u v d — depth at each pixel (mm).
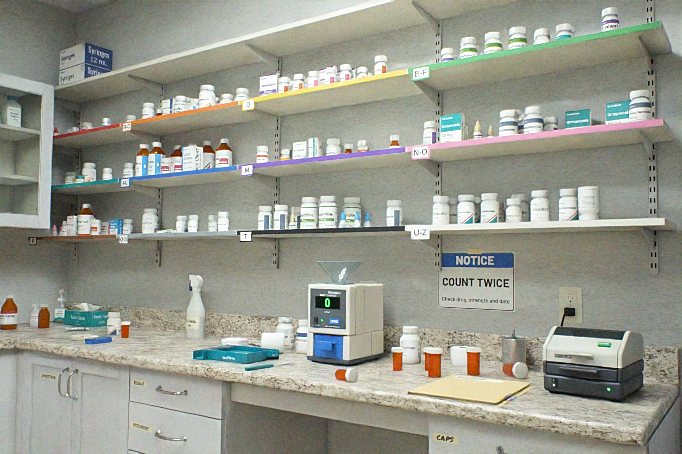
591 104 1962
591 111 1919
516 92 2101
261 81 2519
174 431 2083
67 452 2416
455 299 2186
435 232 2081
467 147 1948
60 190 3246
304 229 2263
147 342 2541
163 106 2894
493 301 2108
